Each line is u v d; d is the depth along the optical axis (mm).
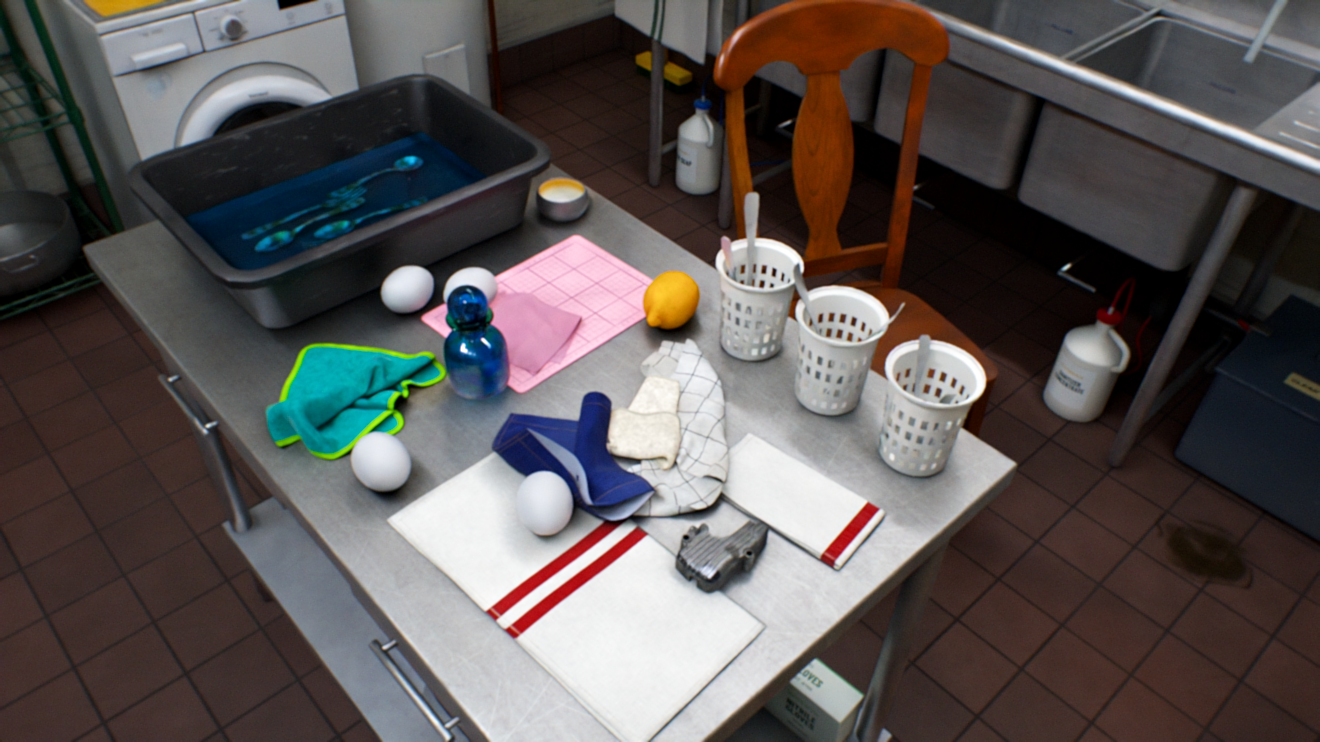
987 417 2595
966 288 3013
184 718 1905
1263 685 2032
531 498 1092
